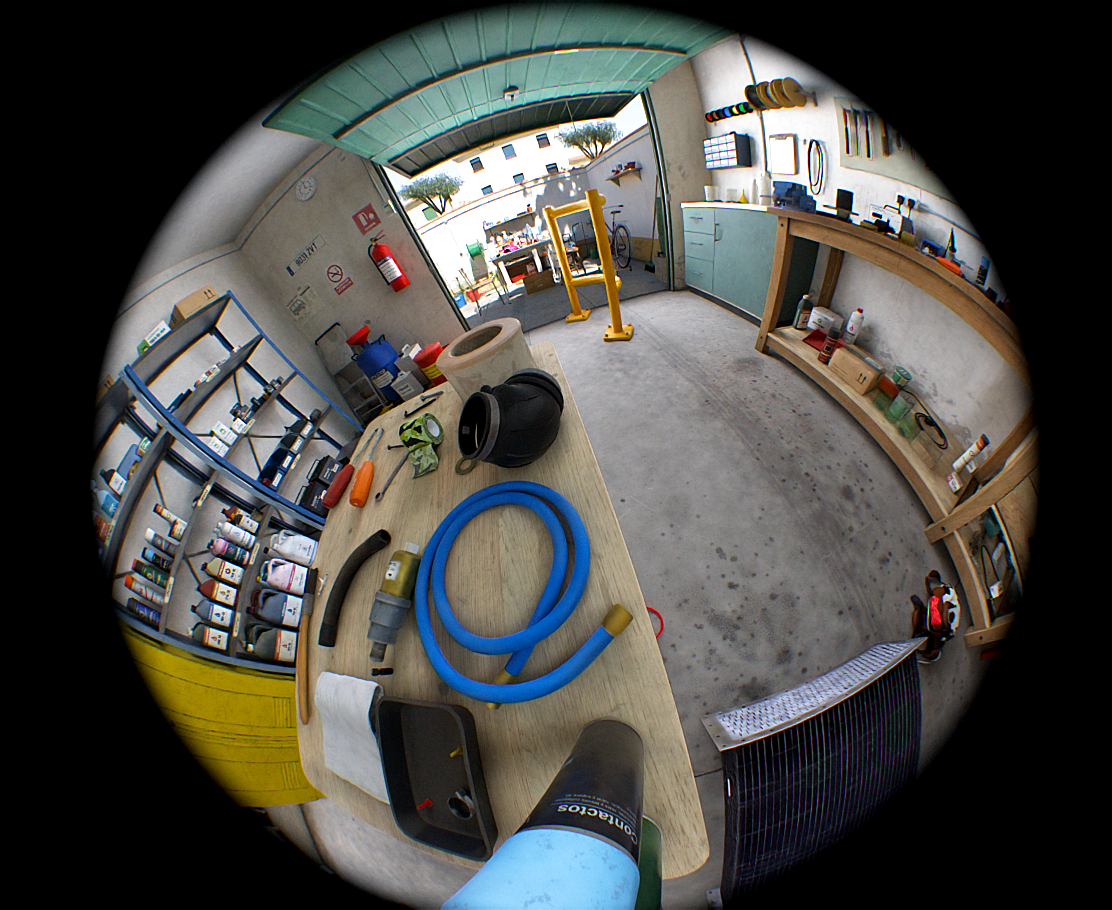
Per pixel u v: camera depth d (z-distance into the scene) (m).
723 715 0.429
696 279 1.784
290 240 0.885
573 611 0.184
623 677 0.144
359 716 0.131
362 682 0.165
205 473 0.652
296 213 0.739
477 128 0.849
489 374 0.342
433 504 0.300
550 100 0.669
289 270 1.074
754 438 0.953
